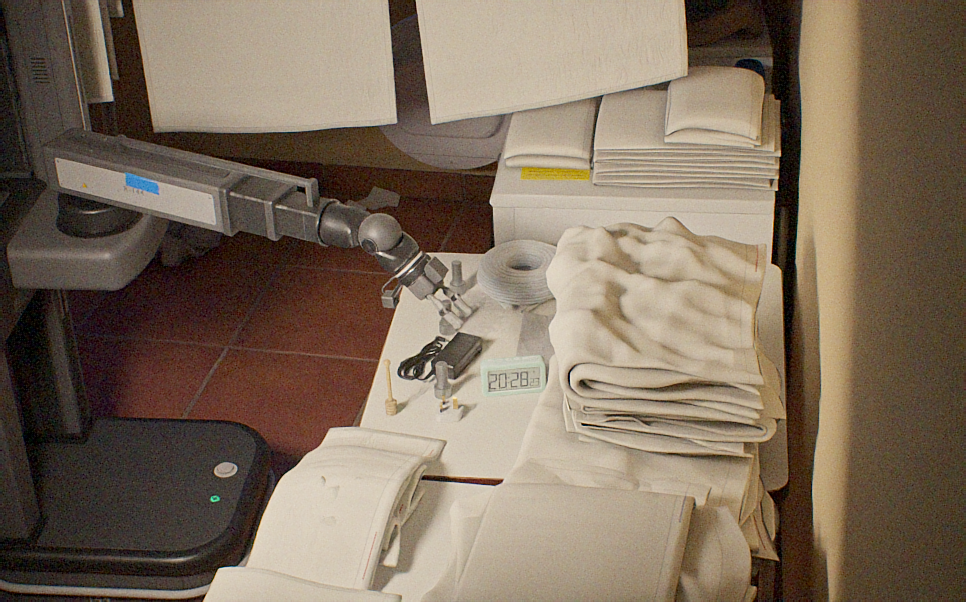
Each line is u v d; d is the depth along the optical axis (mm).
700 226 3446
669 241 2785
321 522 2693
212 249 5028
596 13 3327
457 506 2565
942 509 1293
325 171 5265
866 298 1958
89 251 3233
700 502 2454
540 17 3358
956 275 1263
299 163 5269
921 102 1510
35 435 3801
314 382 4442
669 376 2580
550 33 3370
